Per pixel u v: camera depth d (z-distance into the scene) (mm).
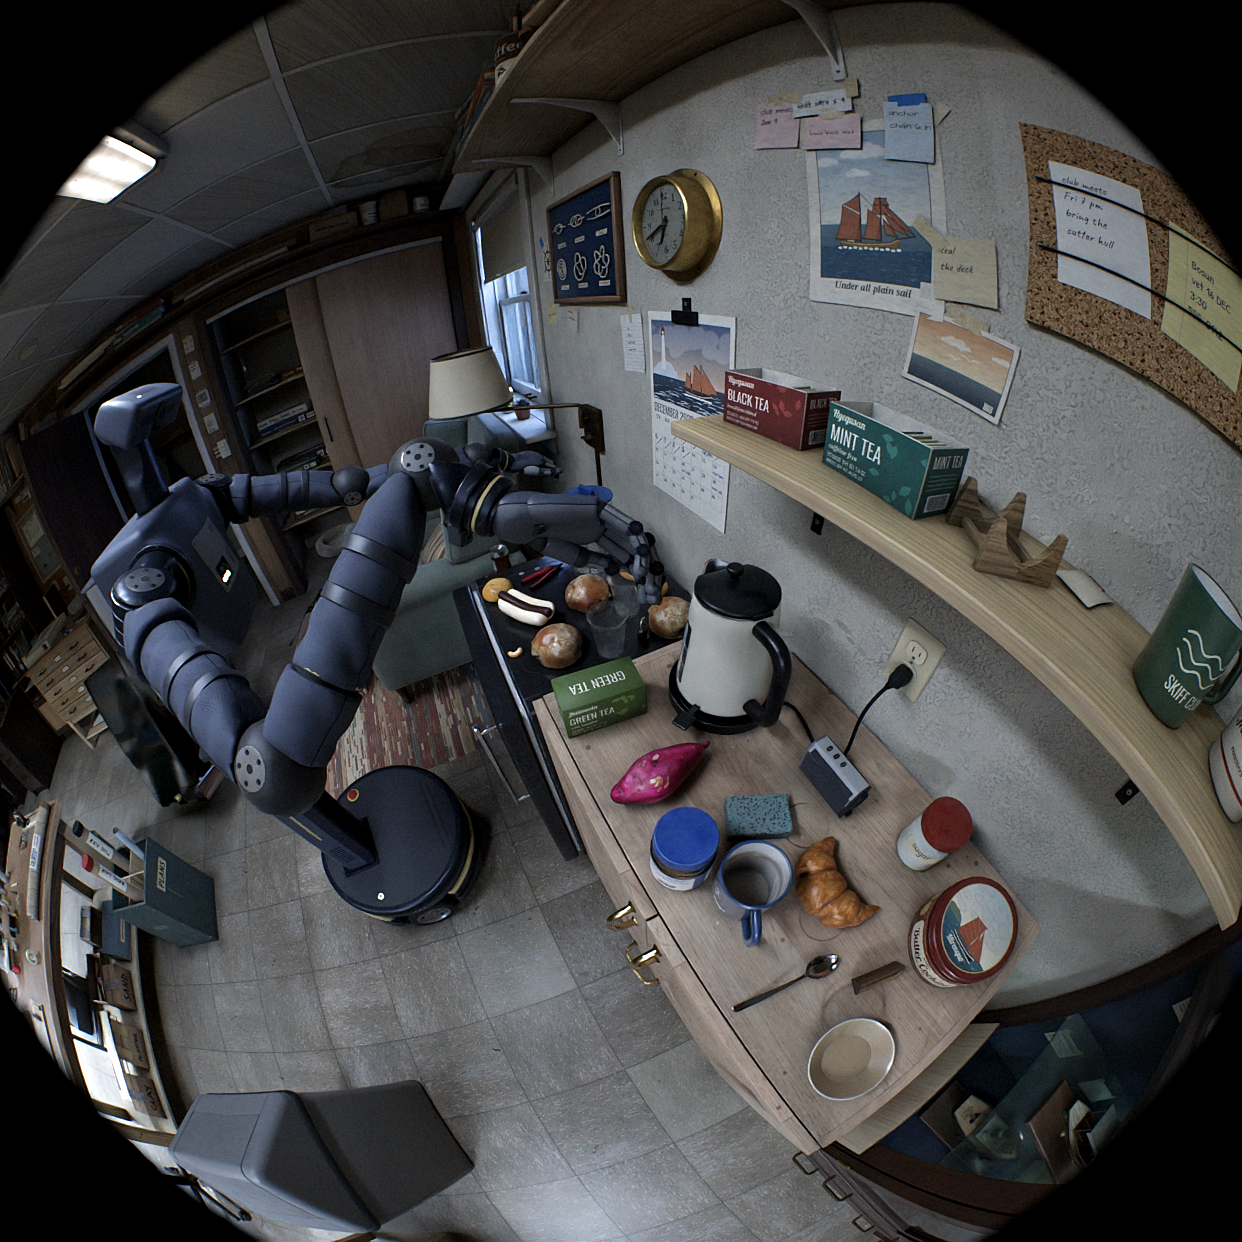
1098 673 185
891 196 254
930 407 375
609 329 936
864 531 329
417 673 1737
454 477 350
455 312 2051
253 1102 240
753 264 489
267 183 651
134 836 1154
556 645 834
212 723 279
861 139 222
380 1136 398
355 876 1040
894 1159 176
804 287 440
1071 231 109
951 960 308
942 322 305
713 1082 767
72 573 969
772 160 339
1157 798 114
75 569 992
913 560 292
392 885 1032
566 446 1538
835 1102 248
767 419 462
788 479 389
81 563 1057
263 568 2365
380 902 988
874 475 355
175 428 2190
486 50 356
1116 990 142
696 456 840
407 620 1569
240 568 607
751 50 191
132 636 280
